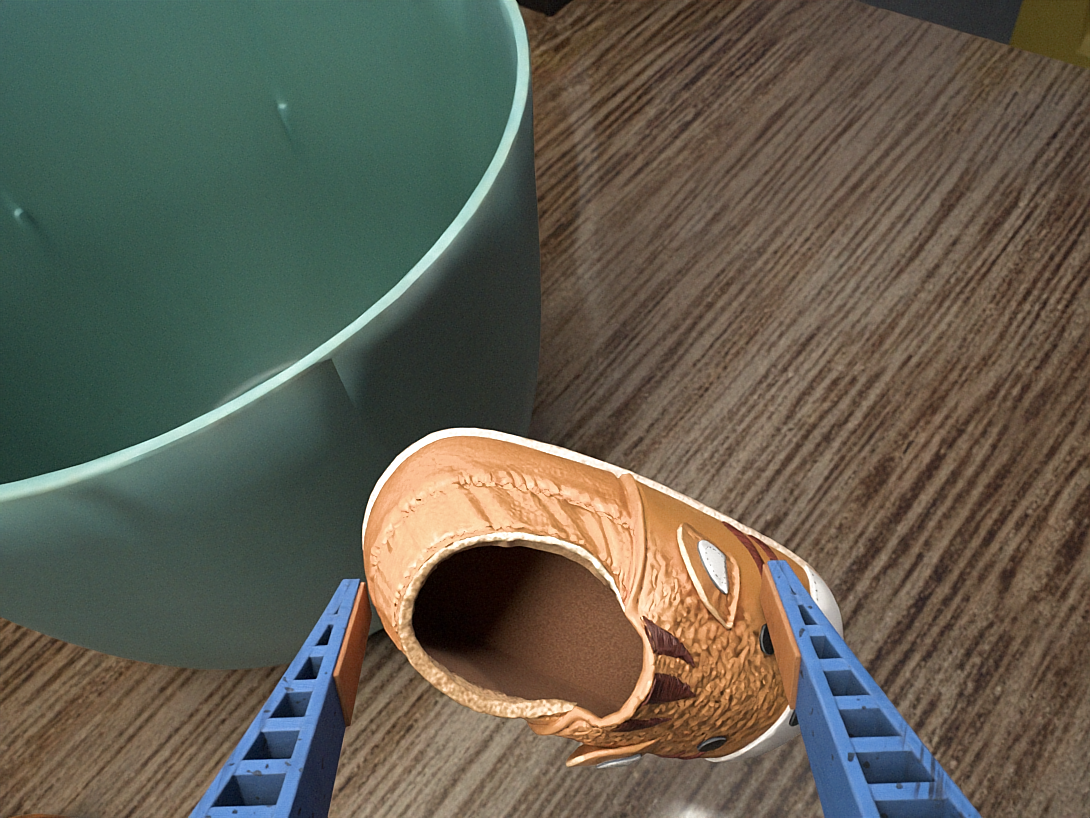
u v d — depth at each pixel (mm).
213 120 462
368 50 421
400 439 277
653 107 653
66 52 418
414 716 416
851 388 490
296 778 151
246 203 497
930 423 471
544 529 181
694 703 192
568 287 560
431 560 174
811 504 453
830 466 464
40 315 458
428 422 284
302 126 466
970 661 399
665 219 584
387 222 495
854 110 623
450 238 245
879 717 157
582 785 389
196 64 441
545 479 199
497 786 393
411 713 417
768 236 564
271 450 239
